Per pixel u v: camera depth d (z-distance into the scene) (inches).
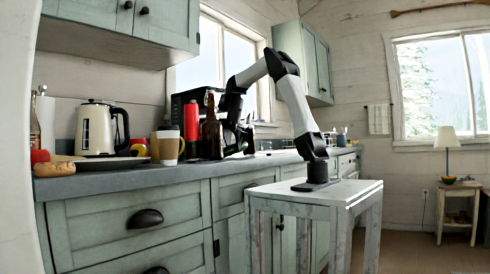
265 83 89.40
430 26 81.91
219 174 29.27
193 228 27.50
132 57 42.26
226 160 33.81
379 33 95.95
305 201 22.85
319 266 60.09
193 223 27.54
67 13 25.76
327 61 107.42
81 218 18.11
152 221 22.17
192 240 27.26
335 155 70.92
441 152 82.75
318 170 27.29
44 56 33.49
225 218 32.18
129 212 21.75
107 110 33.98
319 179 27.26
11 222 9.49
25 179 10.29
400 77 95.03
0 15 8.91
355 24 102.06
